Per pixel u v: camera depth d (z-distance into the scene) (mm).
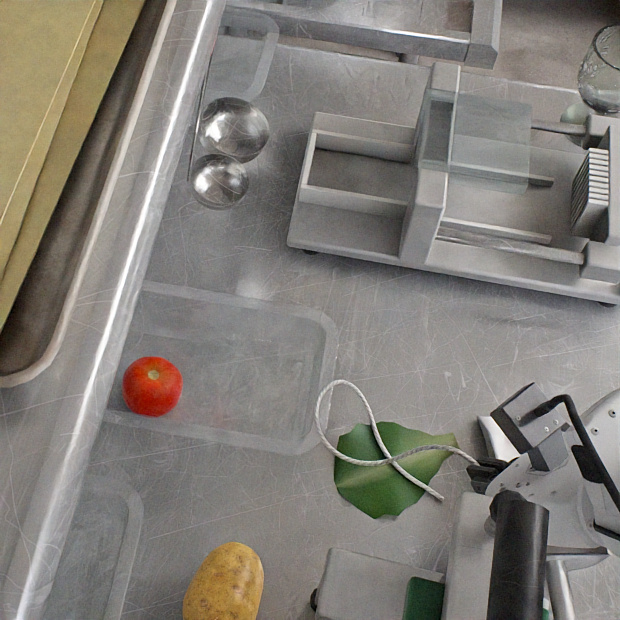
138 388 1037
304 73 1346
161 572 986
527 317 1144
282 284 1167
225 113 1107
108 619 962
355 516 1018
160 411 1047
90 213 461
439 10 1420
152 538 1005
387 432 1050
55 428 416
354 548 1000
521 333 1133
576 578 985
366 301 1155
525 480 797
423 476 1036
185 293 1159
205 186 1033
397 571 827
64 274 453
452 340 1128
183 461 1049
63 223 471
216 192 1034
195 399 1087
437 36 1351
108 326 446
